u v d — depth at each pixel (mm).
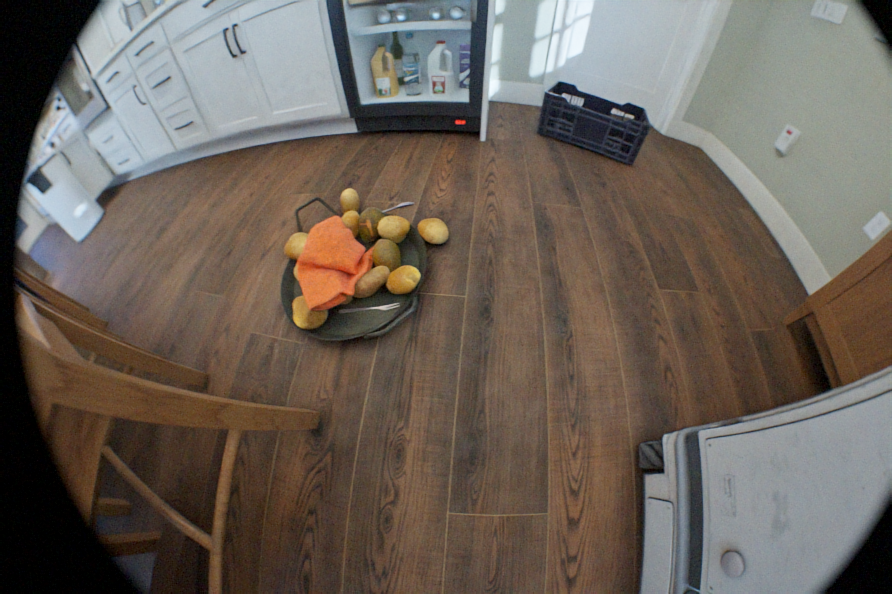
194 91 671
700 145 1416
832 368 361
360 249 601
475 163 935
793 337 549
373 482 360
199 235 675
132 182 1014
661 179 1012
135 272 547
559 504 353
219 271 590
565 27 995
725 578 106
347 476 360
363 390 459
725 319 590
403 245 677
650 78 1225
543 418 450
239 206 769
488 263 660
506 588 258
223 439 344
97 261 546
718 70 965
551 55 1138
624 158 1022
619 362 519
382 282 552
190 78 611
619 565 270
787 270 750
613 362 519
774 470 128
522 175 905
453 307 582
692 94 1138
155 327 448
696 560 161
